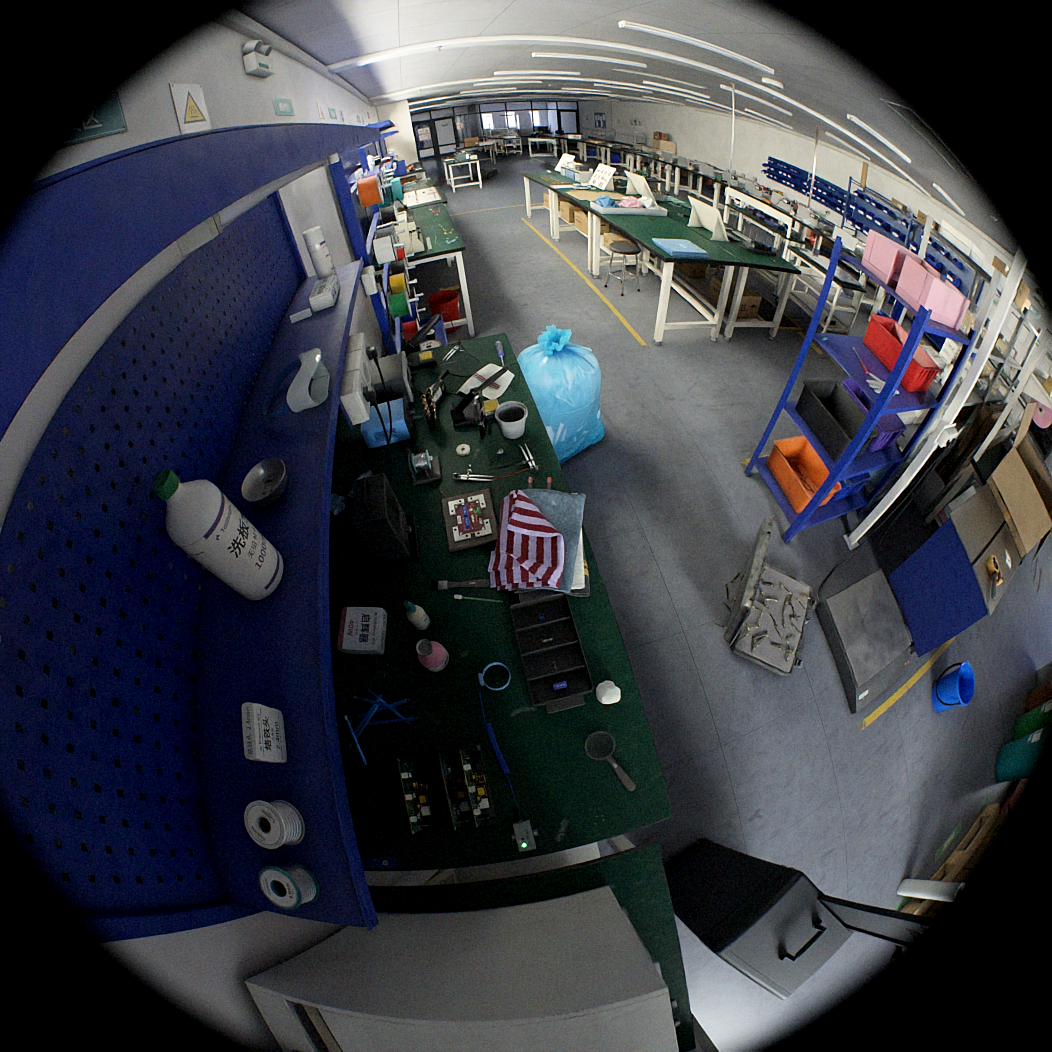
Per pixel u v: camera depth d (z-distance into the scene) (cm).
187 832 28.5
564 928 44.2
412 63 186.5
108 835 15.4
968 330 72.7
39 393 21.6
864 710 130.3
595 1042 13.2
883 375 113.8
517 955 36.2
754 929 43.9
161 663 38.5
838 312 329.7
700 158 702.8
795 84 89.8
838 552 178.4
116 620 32.0
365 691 91.7
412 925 51.9
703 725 146.1
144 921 10.4
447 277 377.8
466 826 69.5
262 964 23.4
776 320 269.0
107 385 33.3
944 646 130.3
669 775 137.0
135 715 30.0
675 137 732.9
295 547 55.6
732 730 142.5
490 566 104.9
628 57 174.7
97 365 30.5
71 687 20.9
